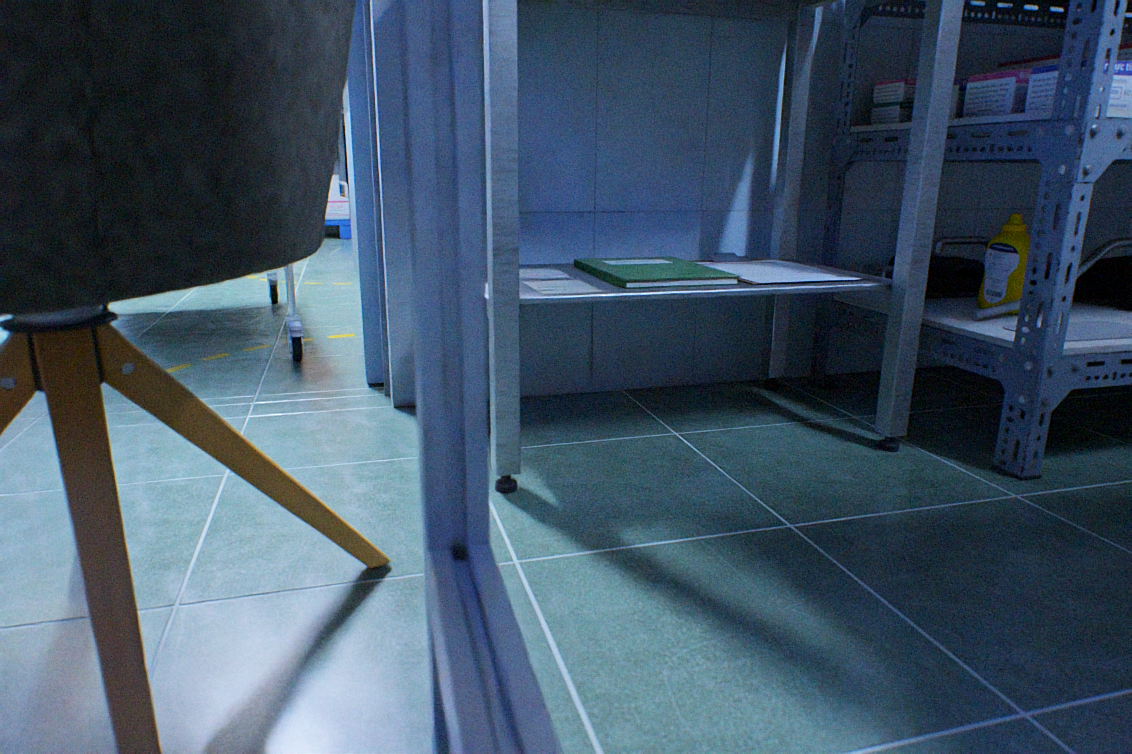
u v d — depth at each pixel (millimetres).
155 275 553
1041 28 1796
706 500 1159
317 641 808
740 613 865
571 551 1002
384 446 1372
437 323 505
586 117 1560
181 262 573
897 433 1352
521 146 1539
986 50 1771
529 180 1561
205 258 596
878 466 1297
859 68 1696
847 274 1429
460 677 410
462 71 469
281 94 641
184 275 579
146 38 493
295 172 699
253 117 608
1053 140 1146
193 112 545
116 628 603
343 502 1142
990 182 1867
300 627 832
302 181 718
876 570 960
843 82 1638
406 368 1581
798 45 1544
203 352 2050
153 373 747
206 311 2624
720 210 1693
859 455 1347
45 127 454
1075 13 1101
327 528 896
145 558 975
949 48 1188
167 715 698
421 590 907
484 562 529
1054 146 1145
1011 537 1049
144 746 578
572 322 1665
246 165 616
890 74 1720
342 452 1342
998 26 1764
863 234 1807
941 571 959
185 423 775
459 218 492
